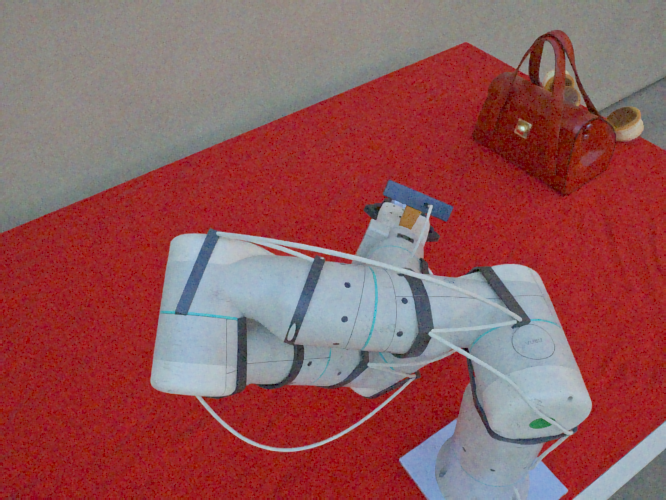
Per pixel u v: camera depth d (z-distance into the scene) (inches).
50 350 47.02
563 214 54.20
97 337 47.64
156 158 67.36
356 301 24.43
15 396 44.23
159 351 23.71
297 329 24.12
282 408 42.13
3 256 54.98
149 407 42.86
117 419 42.34
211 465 39.49
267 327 25.26
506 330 25.72
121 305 49.86
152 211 58.15
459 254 51.52
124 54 57.55
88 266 53.36
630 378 42.06
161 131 65.47
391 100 69.48
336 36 70.95
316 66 72.13
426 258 51.43
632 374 42.27
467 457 31.66
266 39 65.64
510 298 26.38
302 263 24.86
